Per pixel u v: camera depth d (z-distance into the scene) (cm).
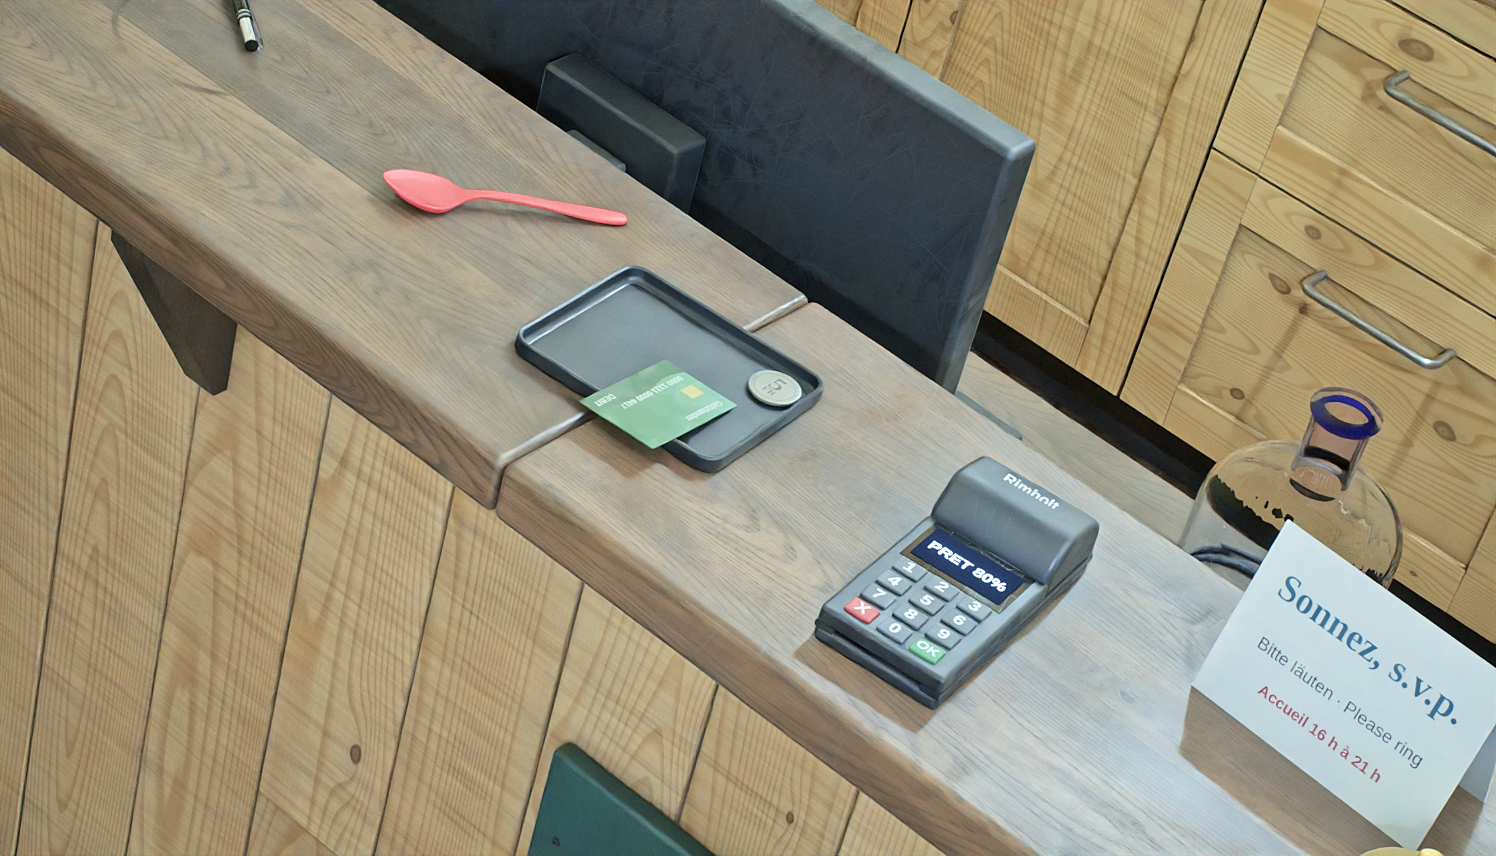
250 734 229.4
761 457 190.7
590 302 198.4
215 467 220.8
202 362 212.9
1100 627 185.4
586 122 219.9
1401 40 336.5
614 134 218.7
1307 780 179.1
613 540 182.2
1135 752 177.8
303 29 215.3
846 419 195.3
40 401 230.9
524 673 207.9
